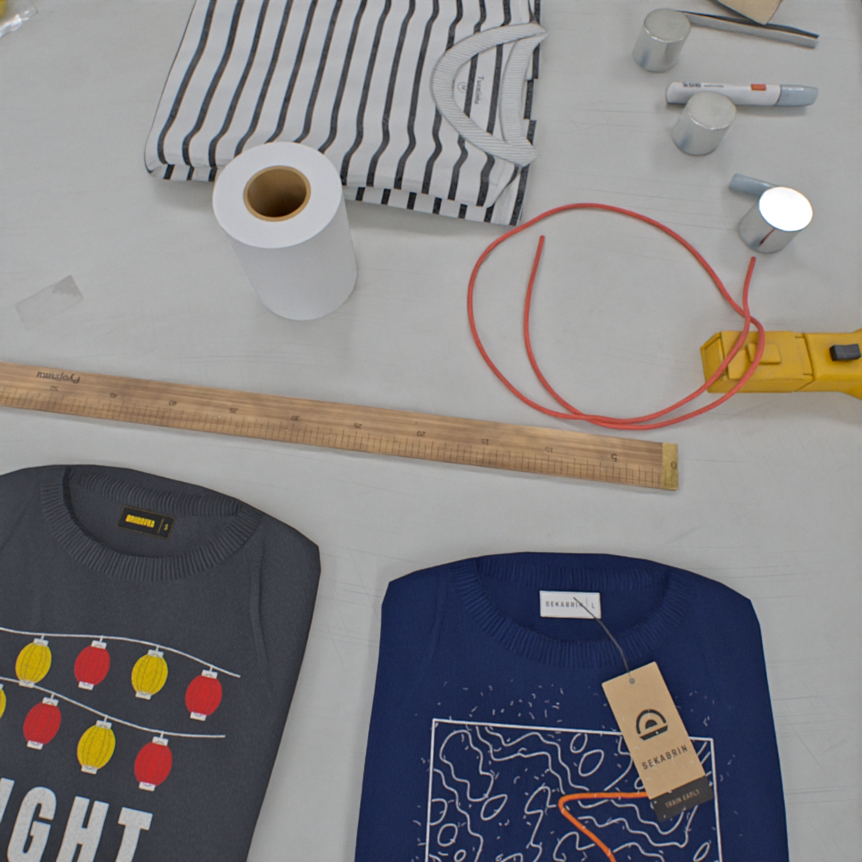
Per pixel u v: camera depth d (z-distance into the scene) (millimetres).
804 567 401
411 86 509
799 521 411
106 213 491
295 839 350
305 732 368
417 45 523
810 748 366
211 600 377
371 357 450
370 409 430
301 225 370
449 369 447
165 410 429
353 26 529
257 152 387
